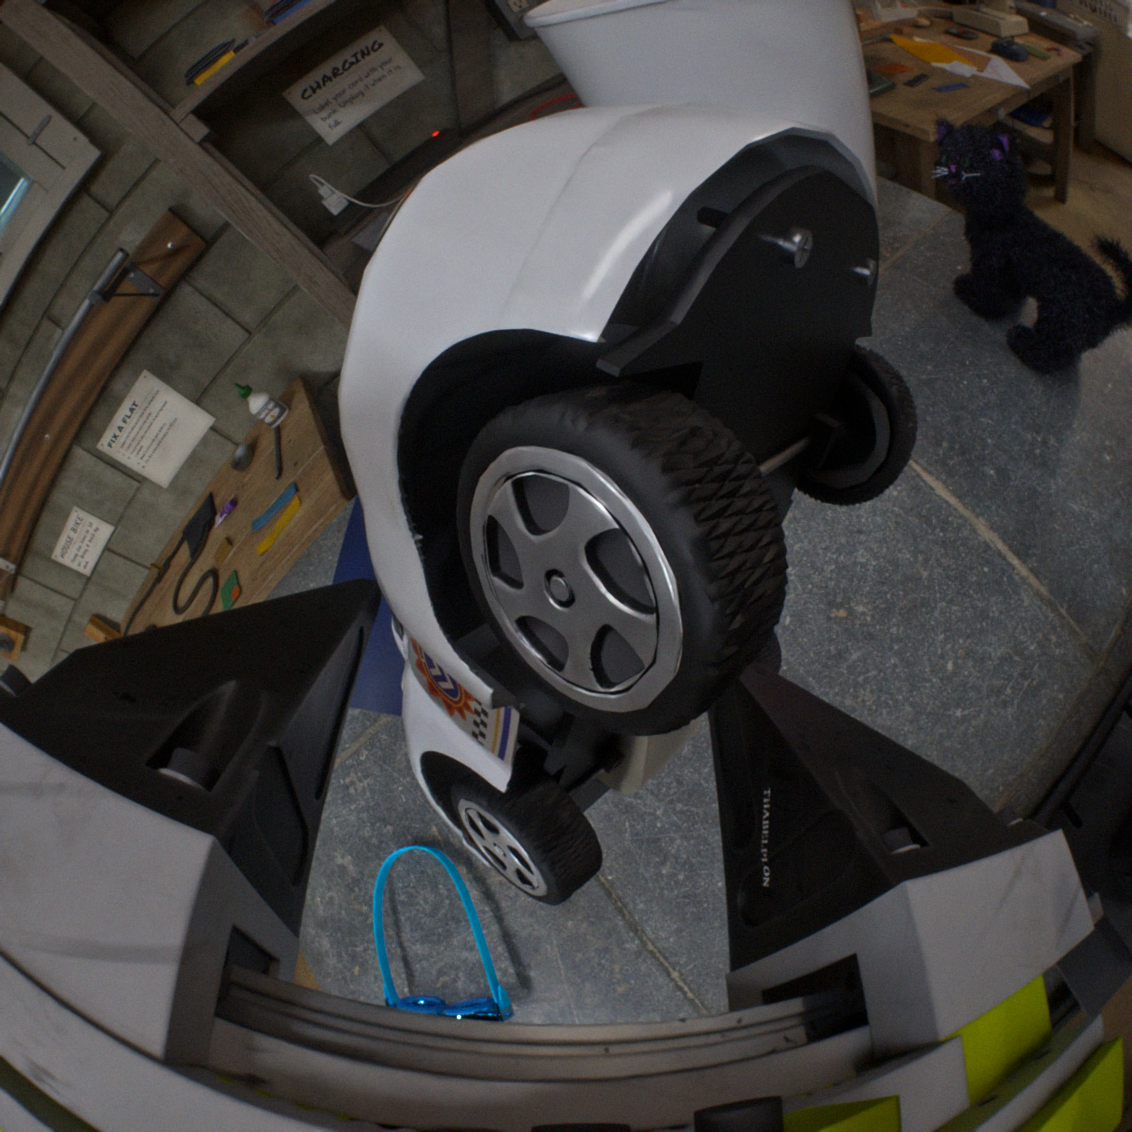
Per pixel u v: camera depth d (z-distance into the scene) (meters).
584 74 0.291
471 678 0.058
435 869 0.425
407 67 0.606
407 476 0.072
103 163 0.417
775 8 0.180
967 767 0.282
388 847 0.452
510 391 0.096
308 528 0.731
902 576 0.356
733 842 0.075
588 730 0.081
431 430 0.091
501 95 0.733
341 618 0.075
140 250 0.562
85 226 0.473
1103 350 0.303
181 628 0.058
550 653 0.050
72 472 0.739
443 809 0.103
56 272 0.485
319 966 0.427
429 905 0.413
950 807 0.055
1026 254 0.272
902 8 0.623
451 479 0.111
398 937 0.410
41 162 0.308
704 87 0.257
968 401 0.370
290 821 0.053
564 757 0.081
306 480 0.781
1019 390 0.347
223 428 0.925
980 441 0.355
